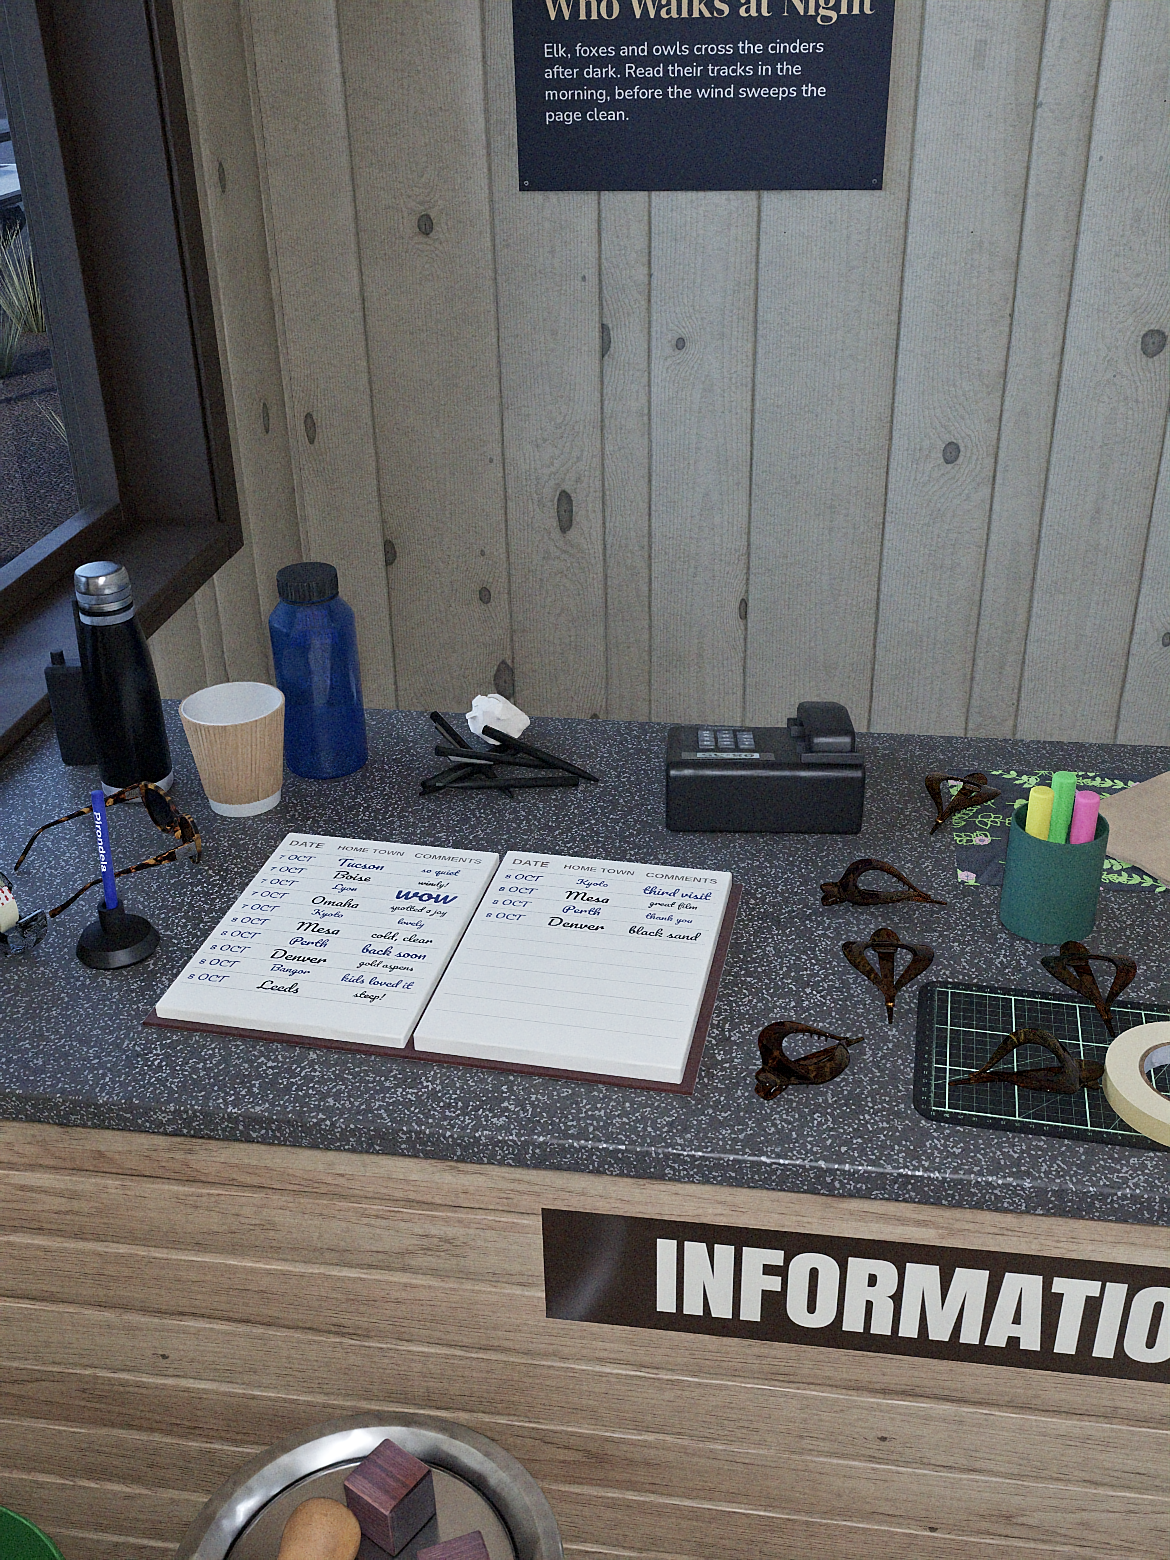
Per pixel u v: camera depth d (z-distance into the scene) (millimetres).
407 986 1241
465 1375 1285
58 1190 1255
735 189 2294
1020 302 2319
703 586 2616
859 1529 1301
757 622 2632
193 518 2264
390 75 2305
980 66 2177
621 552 2610
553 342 2458
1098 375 2352
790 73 2208
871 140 2233
